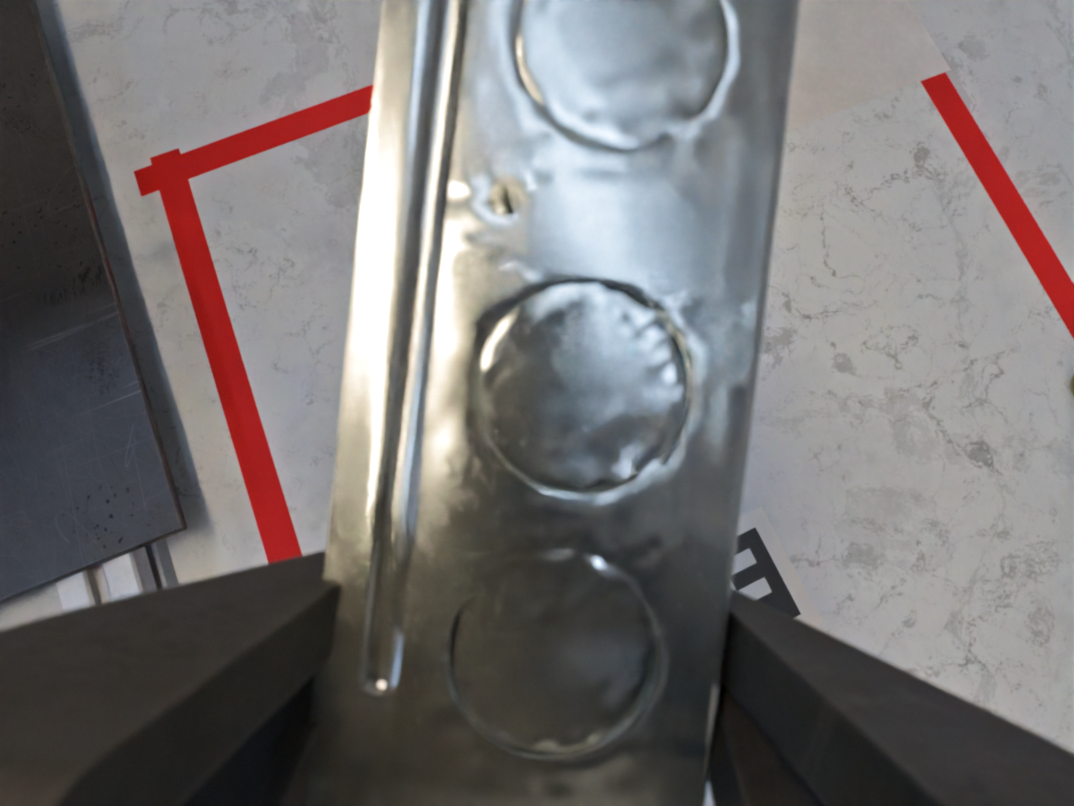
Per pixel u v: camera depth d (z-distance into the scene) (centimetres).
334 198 44.7
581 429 9.0
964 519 40.4
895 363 42.4
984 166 45.3
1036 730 37.9
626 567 9.0
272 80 46.6
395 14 8.5
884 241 44.1
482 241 8.7
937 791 5.4
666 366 9.0
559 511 8.9
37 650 5.7
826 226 44.3
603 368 9.0
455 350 8.7
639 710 9.1
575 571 9.0
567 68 8.8
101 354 37.6
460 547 8.8
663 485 8.9
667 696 9.0
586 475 9.0
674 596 9.0
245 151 45.4
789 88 8.9
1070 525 40.3
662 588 9.0
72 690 5.2
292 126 45.8
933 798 5.3
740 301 8.9
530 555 9.0
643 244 8.8
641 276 8.8
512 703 9.0
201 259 43.8
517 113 8.7
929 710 6.9
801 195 44.8
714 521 9.0
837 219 44.4
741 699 8.9
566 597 9.0
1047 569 39.8
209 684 5.8
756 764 9.0
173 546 40.0
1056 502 40.6
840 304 43.2
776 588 39.5
